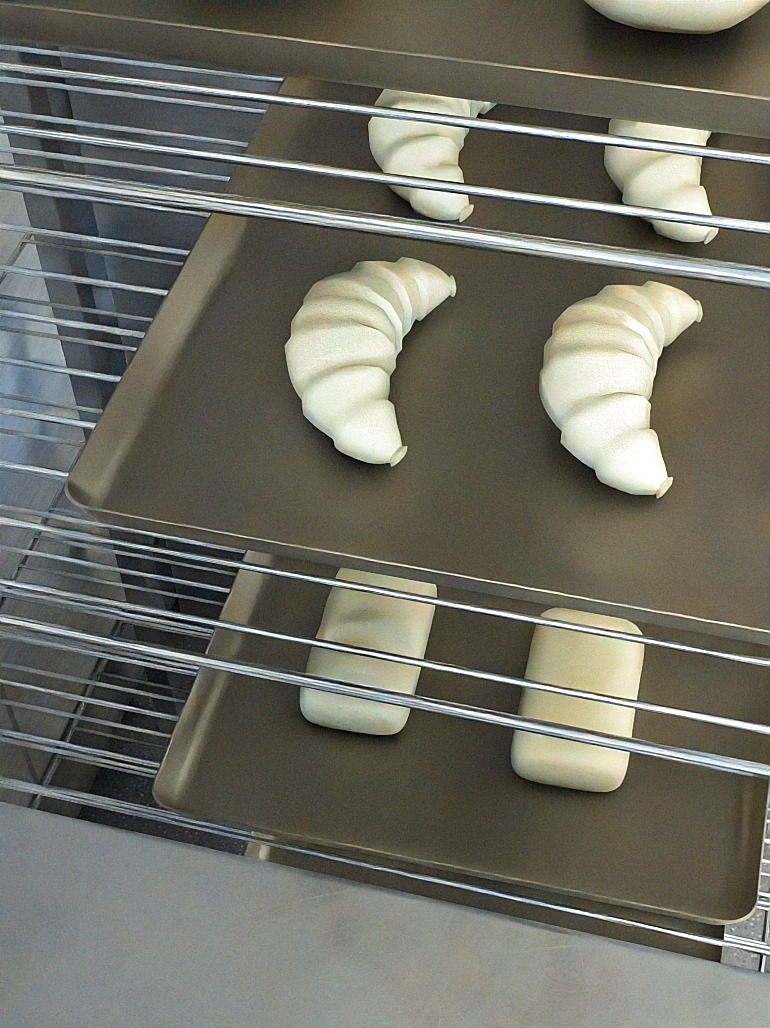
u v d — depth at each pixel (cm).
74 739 152.5
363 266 69.6
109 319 144.6
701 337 70.4
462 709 58.2
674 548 62.3
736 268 40.3
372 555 62.6
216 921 50.3
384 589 61.7
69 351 123.4
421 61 43.4
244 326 72.0
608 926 97.9
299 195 78.3
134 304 128.5
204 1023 48.1
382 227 42.2
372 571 61.3
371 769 81.9
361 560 60.4
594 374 63.8
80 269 118.4
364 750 82.7
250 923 50.2
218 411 68.4
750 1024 47.4
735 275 40.3
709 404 67.5
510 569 61.9
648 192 73.6
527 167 79.2
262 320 72.2
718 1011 47.7
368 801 80.6
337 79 45.3
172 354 70.4
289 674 59.5
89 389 126.1
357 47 43.6
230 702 85.0
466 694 84.8
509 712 83.9
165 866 51.7
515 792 80.6
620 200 77.1
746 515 63.3
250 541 61.4
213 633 85.8
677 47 46.3
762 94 44.5
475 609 60.9
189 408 68.6
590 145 80.2
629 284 72.9
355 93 84.0
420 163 75.1
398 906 50.4
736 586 60.9
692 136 74.7
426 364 69.9
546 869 77.7
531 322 71.4
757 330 70.5
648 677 85.1
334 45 43.7
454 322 71.6
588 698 58.1
